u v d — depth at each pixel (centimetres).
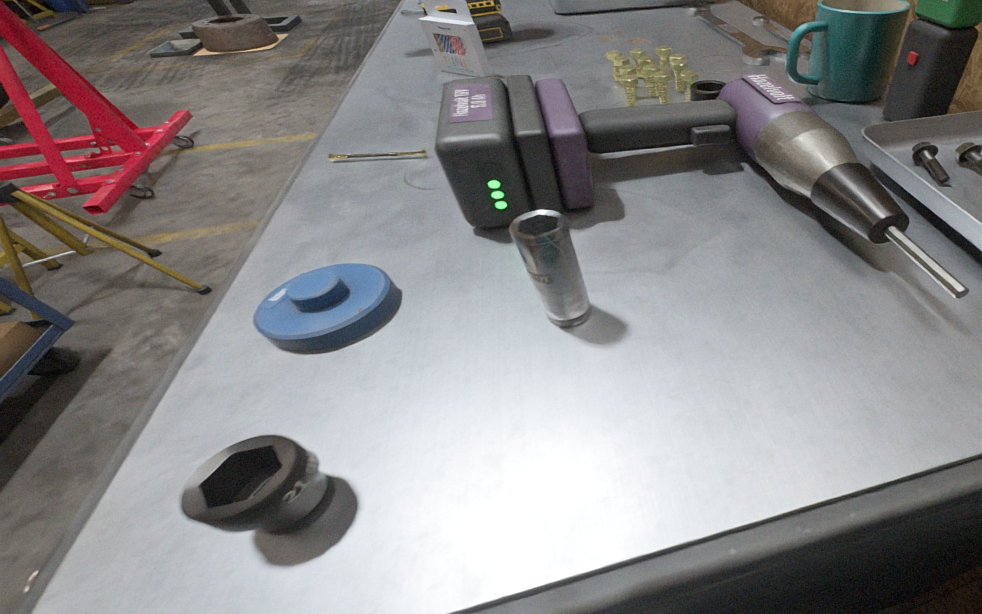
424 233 32.8
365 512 18.7
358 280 27.3
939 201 30.5
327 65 348.2
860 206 28.1
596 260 30.4
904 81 42.0
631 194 36.4
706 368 23.8
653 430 21.3
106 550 17.8
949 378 23.2
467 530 18.2
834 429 21.2
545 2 86.7
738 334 25.5
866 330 25.6
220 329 26.2
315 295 24.9
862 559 25.5
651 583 17.1
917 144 36.5
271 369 24.1
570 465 20.1
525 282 28.9
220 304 27.7
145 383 134.9
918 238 31.8
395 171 39.5
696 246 31.4
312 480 17.6
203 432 21.5
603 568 17.2
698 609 22.7
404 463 20.2
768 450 20.5
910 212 34.1
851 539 20.4
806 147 31.8
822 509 19.0
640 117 36.2
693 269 29.6
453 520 18.5
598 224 33.4
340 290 26.0
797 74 47.5
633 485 19.4
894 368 23.7
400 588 16.7
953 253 30.5
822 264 29.9
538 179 31.1
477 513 18.6
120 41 402.7
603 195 36.3
